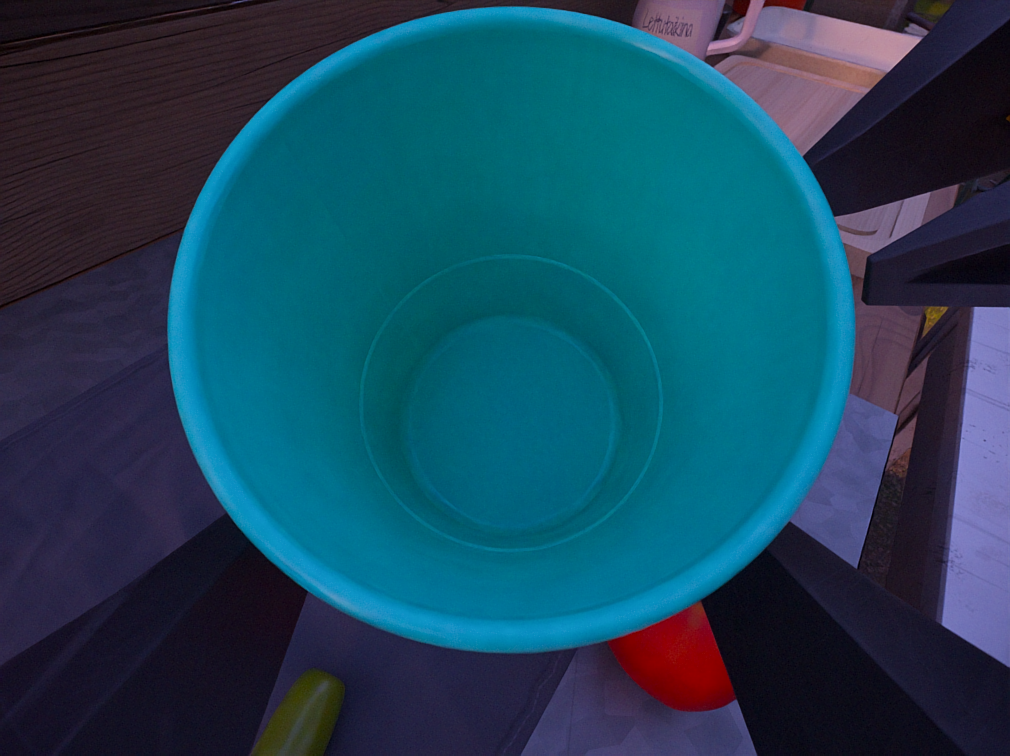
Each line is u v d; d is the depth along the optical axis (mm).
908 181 109
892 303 90
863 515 282
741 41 679
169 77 358
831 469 301
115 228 374
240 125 412
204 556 67
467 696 211
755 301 75
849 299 58
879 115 96
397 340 132
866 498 289
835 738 61
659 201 88
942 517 262
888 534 1256
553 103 80
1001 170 117
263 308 75
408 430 152
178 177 392
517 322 159
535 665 221
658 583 53
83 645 54
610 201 96
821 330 60
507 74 76
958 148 108
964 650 56
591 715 211
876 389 348
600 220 103
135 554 240
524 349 157
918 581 257
